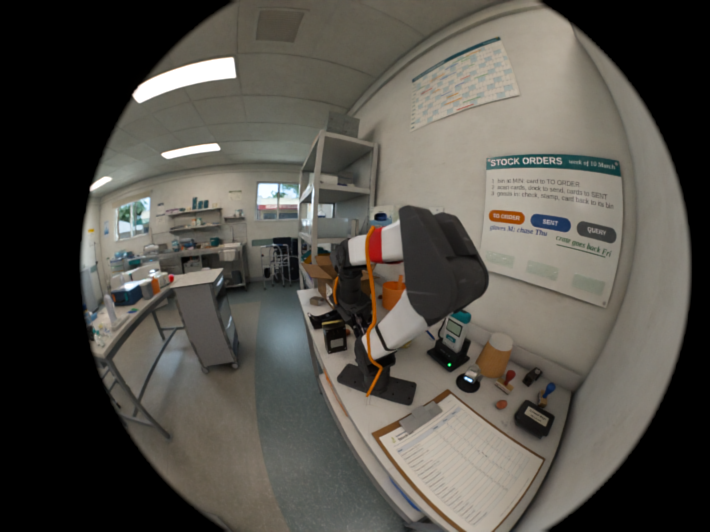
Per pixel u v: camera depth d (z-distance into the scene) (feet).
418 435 0.810
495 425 0.793
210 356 3.019
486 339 1.742
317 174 2.795
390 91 2.745
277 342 5.323
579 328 0.900
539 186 1.128
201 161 5.592
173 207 5.594
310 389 3.747
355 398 1.110
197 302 2.744
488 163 1.525
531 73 0.681
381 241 0.870
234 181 8.151
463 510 0.246
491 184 1.554
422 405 1.025
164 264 5.015
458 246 0.667
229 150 5.789
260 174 9.103
